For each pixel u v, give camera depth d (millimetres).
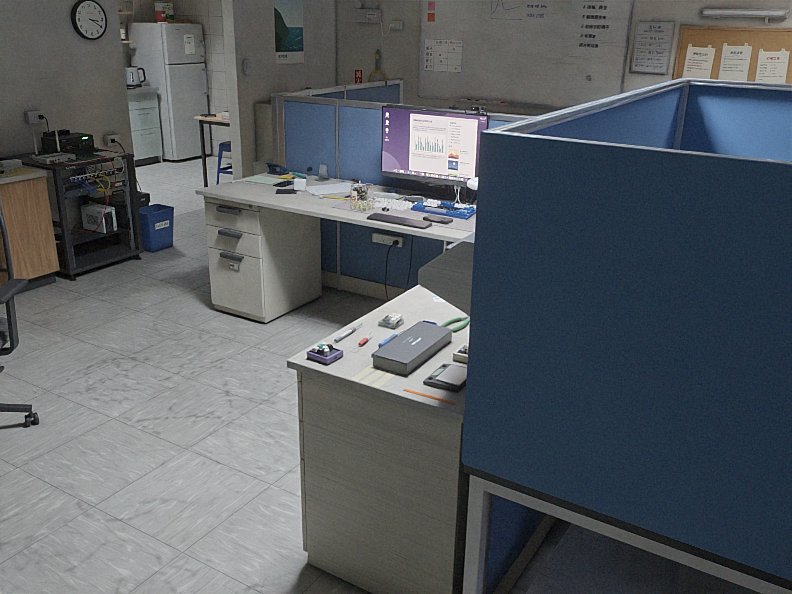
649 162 1166
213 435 3144
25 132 5014
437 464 1994
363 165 4375
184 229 6056
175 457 2986
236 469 2915
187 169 8304
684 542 1328
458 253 1856
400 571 2192
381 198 3961
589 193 1233
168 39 8141
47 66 5053
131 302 4542
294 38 7120
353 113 4304
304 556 2458
